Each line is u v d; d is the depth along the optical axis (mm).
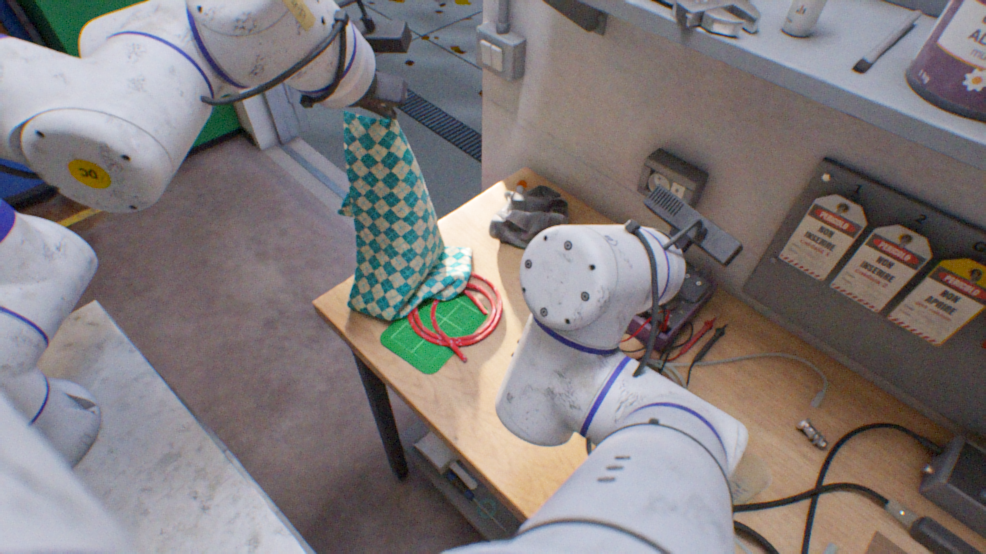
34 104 415
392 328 979
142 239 2319
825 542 773
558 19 997
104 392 962
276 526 829
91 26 535
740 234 971
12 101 412
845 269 822
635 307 538
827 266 840
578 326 491
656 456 290
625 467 263
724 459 410
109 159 427
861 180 765
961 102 479
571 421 557
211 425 1796
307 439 1776
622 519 196
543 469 826
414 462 1573
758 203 912
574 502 216
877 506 809
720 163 922
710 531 230
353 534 1596
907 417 904
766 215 914
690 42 594
